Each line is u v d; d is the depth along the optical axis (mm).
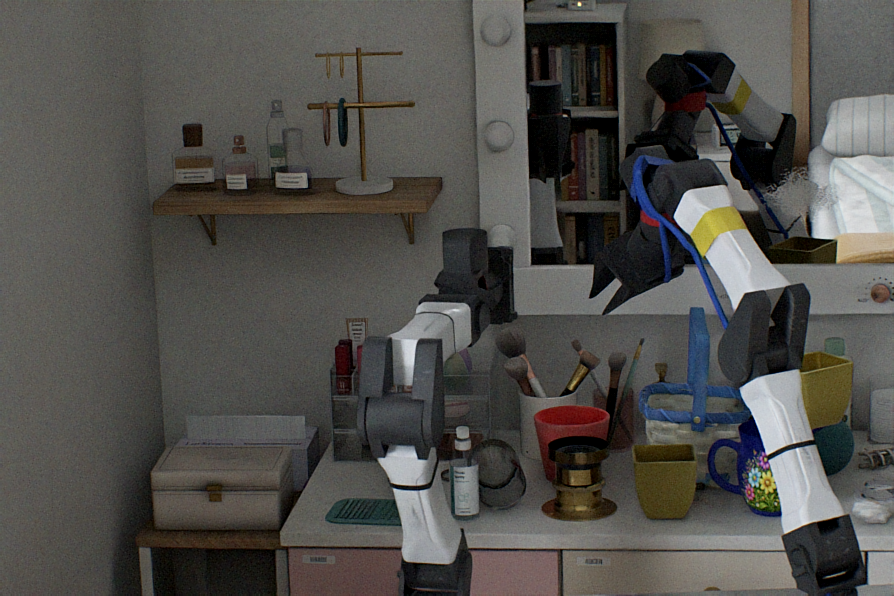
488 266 3214
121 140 3665
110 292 3601
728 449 3471
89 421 3485
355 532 3380
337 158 3779
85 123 3469
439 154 3757
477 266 3112
